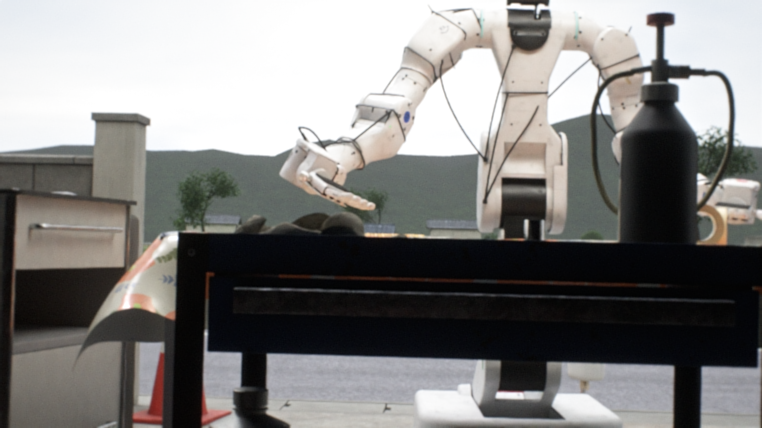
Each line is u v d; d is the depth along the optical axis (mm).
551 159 2826
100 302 2333
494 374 2750
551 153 2825
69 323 2350
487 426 2669
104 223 2238
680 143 1261
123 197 5216
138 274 1779
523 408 2911
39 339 2030
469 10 2830
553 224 2830
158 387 4849
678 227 1258
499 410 2931
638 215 1268
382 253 1082
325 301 1052
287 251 1087
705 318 1031
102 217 2230
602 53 2791
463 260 1077
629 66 2797
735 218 2463
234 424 1126
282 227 1106
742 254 1062
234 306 1057
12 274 1920
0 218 1926
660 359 1057
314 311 1052
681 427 1446
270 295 1055
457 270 1077
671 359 1057
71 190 5272
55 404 2070
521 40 2791
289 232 1101
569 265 1071
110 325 1852
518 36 2790
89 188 5267
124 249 2322
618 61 2795
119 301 1732
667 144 1259
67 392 2111
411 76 2756
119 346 2307
